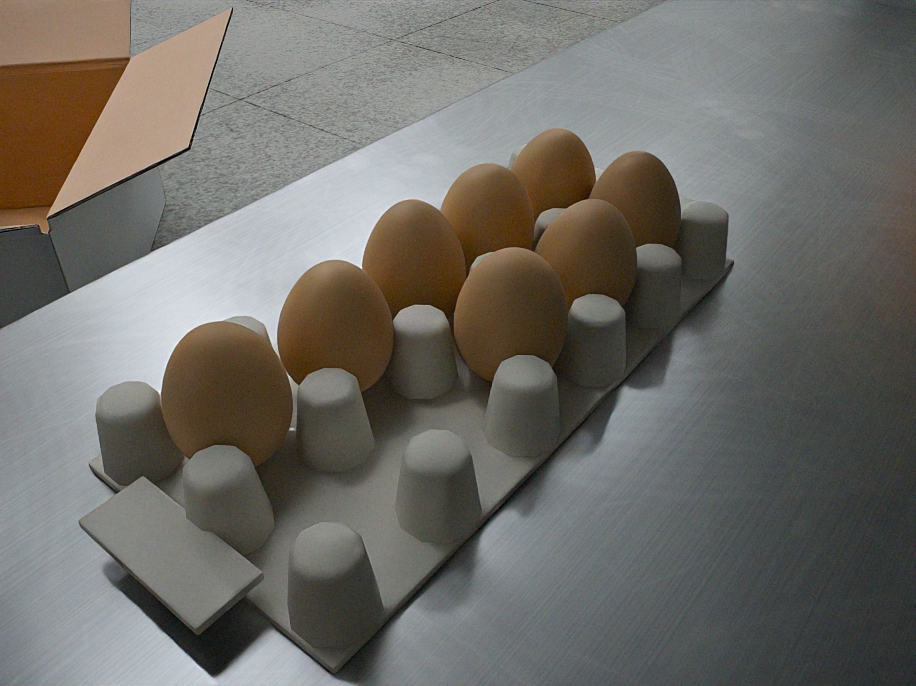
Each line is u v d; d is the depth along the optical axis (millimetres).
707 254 372
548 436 290
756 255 402
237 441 259
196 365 250
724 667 231
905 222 428
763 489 283
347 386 276
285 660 233
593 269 317
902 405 317
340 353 284
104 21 764
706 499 280
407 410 309
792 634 239
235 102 1058
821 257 400
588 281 319
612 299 316
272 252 403
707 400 319
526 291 285
